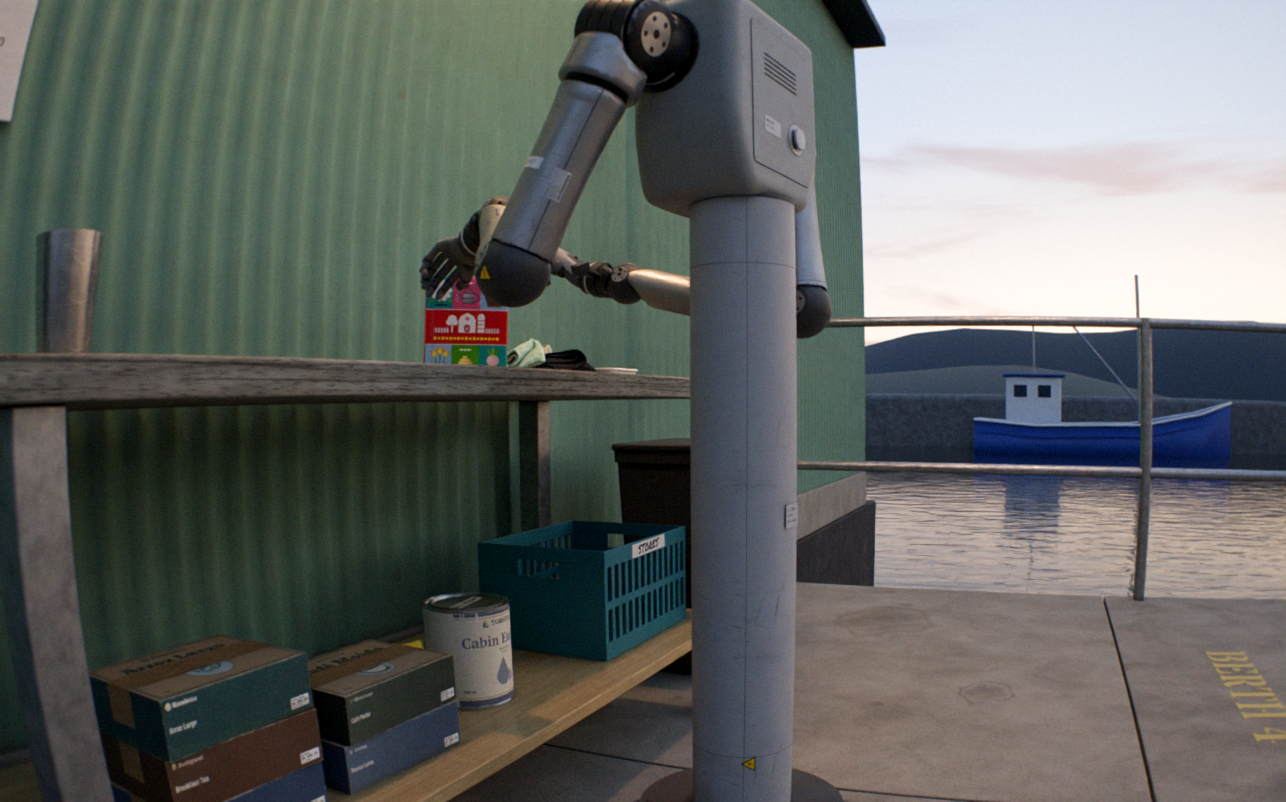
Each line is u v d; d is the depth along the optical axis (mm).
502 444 2293
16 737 988
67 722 581
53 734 565
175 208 1281
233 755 856
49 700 566
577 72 1018
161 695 778
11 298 997
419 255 1937
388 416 1868
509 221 1041
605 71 1006
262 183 1476
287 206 1547
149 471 1285
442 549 2062
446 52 1946
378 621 1836
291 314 1576
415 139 1887
